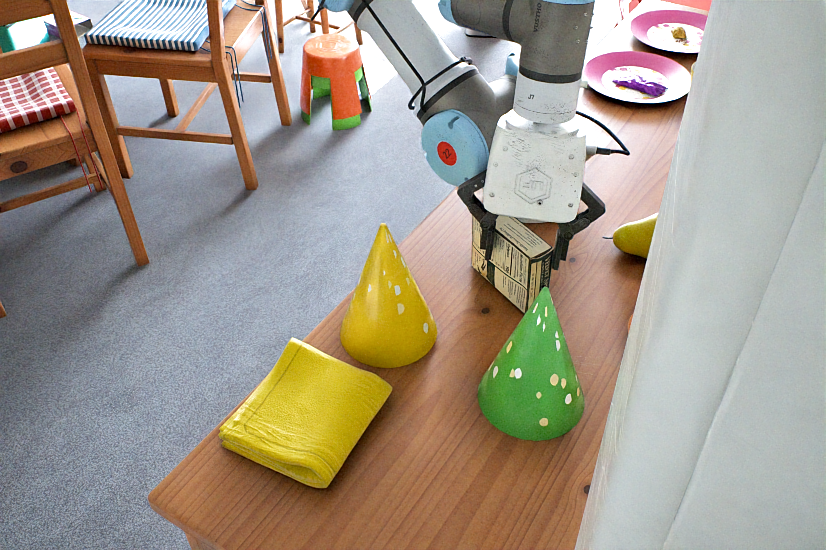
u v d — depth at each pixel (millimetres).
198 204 2467
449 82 874
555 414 768
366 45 3279
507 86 911
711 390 83
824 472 73
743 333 76
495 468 754
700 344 80
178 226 2385
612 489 103
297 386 803
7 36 3095
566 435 782
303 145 2714
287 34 3365
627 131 1200
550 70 737
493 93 896
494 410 786
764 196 67
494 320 902
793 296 64
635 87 1290
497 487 738
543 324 725
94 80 2337
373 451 770
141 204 2471
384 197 2483
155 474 1730
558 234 863
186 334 2047
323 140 2736
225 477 750
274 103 2930
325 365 819
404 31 888
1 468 1746
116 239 2342
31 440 1802
